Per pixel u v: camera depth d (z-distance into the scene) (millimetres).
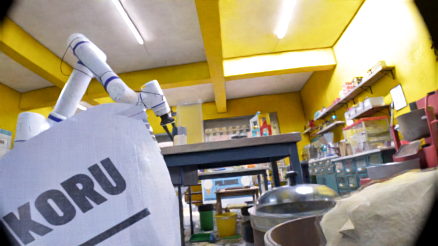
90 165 371
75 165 354
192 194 5352
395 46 2345
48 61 3186
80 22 2774
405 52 2190
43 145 332
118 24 2939
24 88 4264
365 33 2905
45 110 5190
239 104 6175
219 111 6014
